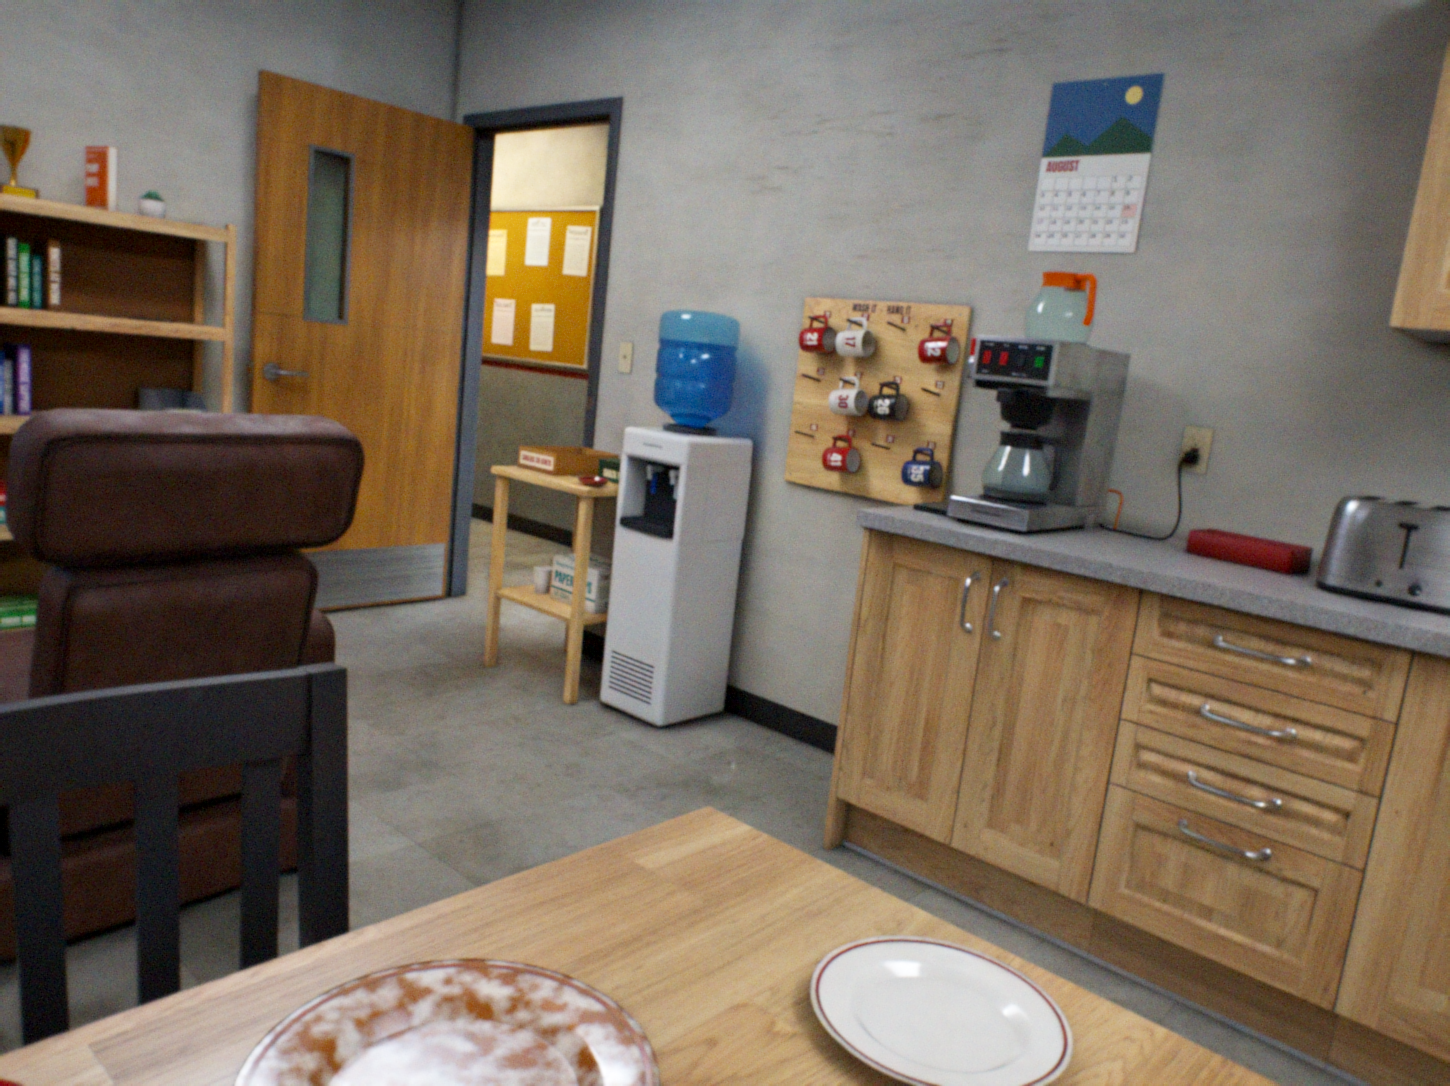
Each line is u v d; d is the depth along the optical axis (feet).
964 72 9.994
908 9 10.354
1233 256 8.514
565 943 2.843
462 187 15.068
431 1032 2.402
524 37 14.272
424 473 15.506
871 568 8.710
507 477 12.791
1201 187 8.647
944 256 10.244
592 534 13.918
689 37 12.286
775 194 11.577
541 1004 2.484
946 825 8.373
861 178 10.825
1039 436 8.293
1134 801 7.359
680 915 3.048
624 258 13.219
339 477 6.556
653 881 3.226
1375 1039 6.639
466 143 14.981
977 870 8.453
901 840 8.920
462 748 10.537
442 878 8.014
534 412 21.919
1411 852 6.266
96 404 12.699
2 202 10.847
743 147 11.840
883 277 10.717
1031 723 7.844
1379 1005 6.423
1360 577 6.819
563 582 12.730
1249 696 6.819
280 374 13.459
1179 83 8.715
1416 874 6.269
